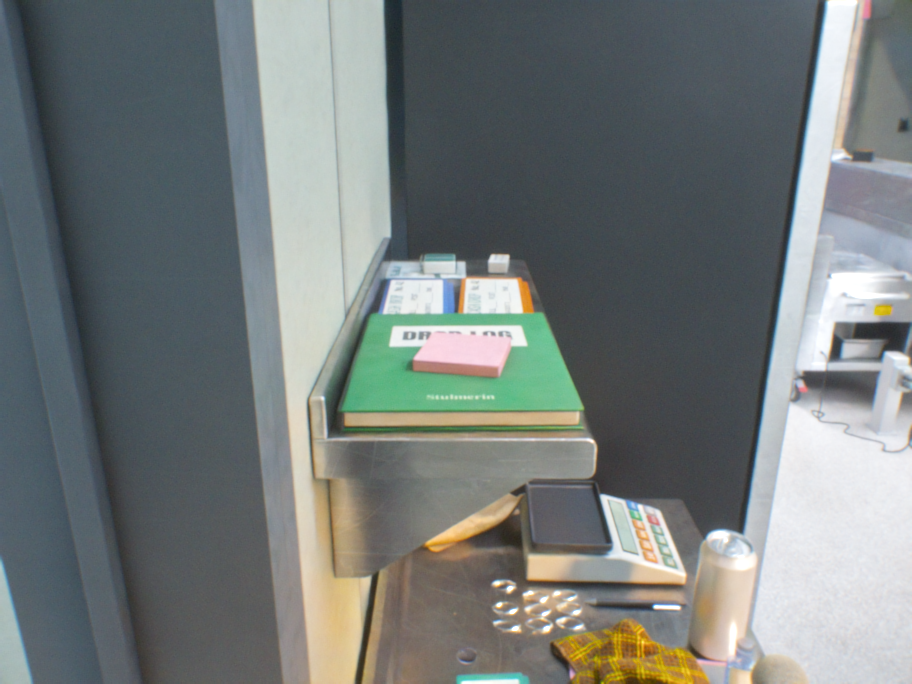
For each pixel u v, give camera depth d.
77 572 0.428
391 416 0.566
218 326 0.377
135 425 0.396
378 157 1.054
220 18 0.334
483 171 1.195
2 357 0.383
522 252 1.241
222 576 0.429
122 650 0.431
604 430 1.354
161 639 0.445
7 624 1.210
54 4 0.326
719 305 1.273
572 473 0.564
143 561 0.426
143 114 0.342
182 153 0.348
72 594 0.433
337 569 0.662
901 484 3.141
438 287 0.938
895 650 2.222
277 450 0.441
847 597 2.451
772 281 1.258
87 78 0.336
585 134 1.176
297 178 0.515
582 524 1.089
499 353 0.649
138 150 0.347
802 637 2.274
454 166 1.193
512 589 1.044
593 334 1.291
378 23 1.053
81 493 0.395
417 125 1.171
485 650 0.932
